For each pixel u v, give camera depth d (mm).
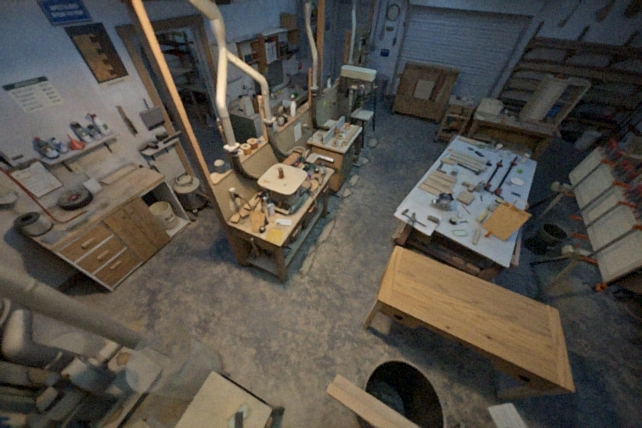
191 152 1744
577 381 2254
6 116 1878
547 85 4023
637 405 2144
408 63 5555
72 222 2125
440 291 2017
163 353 2100
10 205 2061
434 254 2984
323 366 2257
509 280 2972
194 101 4896
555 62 4928
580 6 4454
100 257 2389
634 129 4758
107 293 2659
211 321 2497
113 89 2450
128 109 2635
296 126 2968
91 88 2289
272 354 2309
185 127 1573
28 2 1791
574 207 3973
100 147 2517
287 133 2821
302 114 3008
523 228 3596
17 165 2020
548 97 4123
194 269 2906
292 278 2875
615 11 4328
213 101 3744
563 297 2842
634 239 2106
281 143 2771
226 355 2288
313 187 2644
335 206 3765
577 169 3265
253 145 2317
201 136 5083
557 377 1616
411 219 2563
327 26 6046
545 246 3106
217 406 1680
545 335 1802
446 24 5380
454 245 2951
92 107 2344
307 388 2135
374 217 3632
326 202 3370
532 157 4641
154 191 3147
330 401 2078
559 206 3975
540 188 4295
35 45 1890
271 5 4071
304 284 2827
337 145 3293
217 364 2234
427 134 5546
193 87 4689
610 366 2353
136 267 2834
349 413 2027
